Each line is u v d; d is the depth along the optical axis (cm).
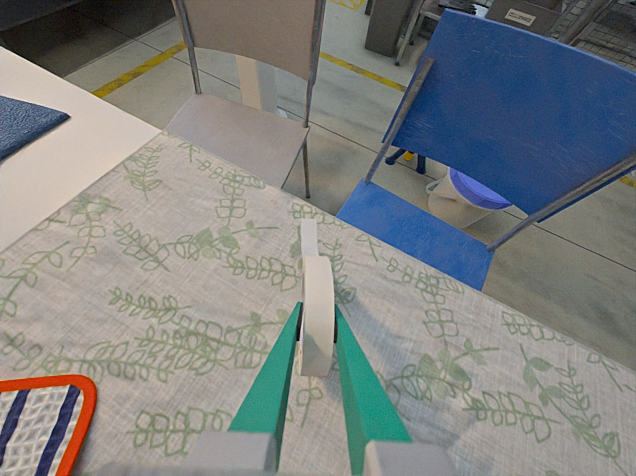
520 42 36.5
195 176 25.2
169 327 18.7
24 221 21.4
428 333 20.5
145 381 17.0
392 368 19.0
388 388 18.3
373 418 6.2
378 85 162.9
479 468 16.8
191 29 62.9
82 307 18.7
